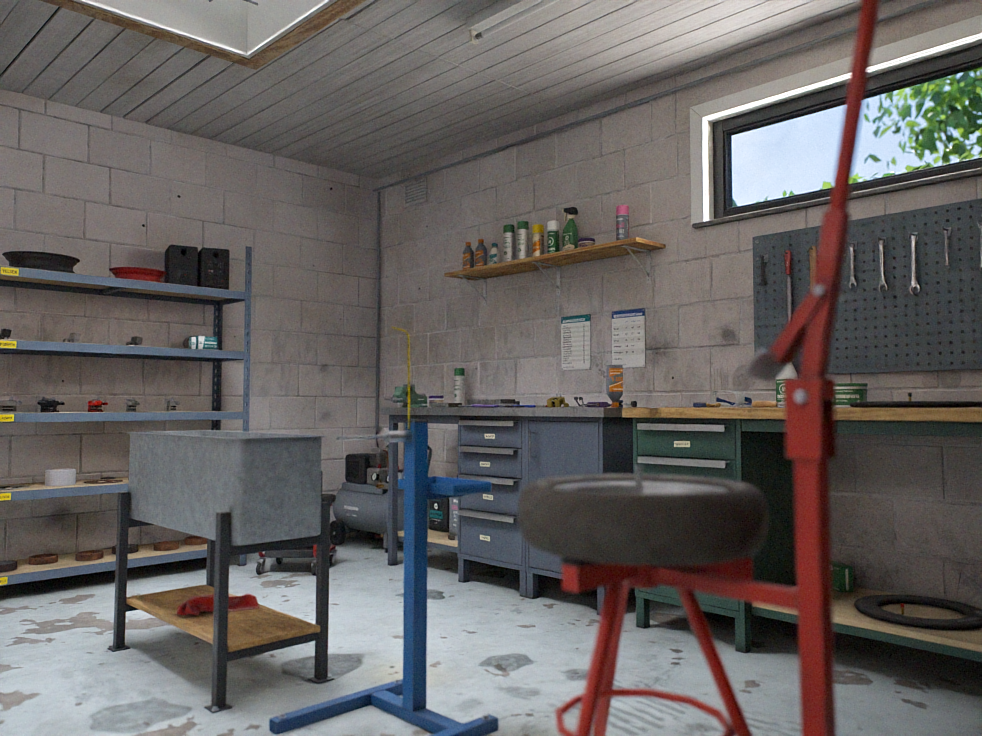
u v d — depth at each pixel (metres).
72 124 4.340
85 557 4.005
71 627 3.251
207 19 3.553
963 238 2.969
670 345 3.888
